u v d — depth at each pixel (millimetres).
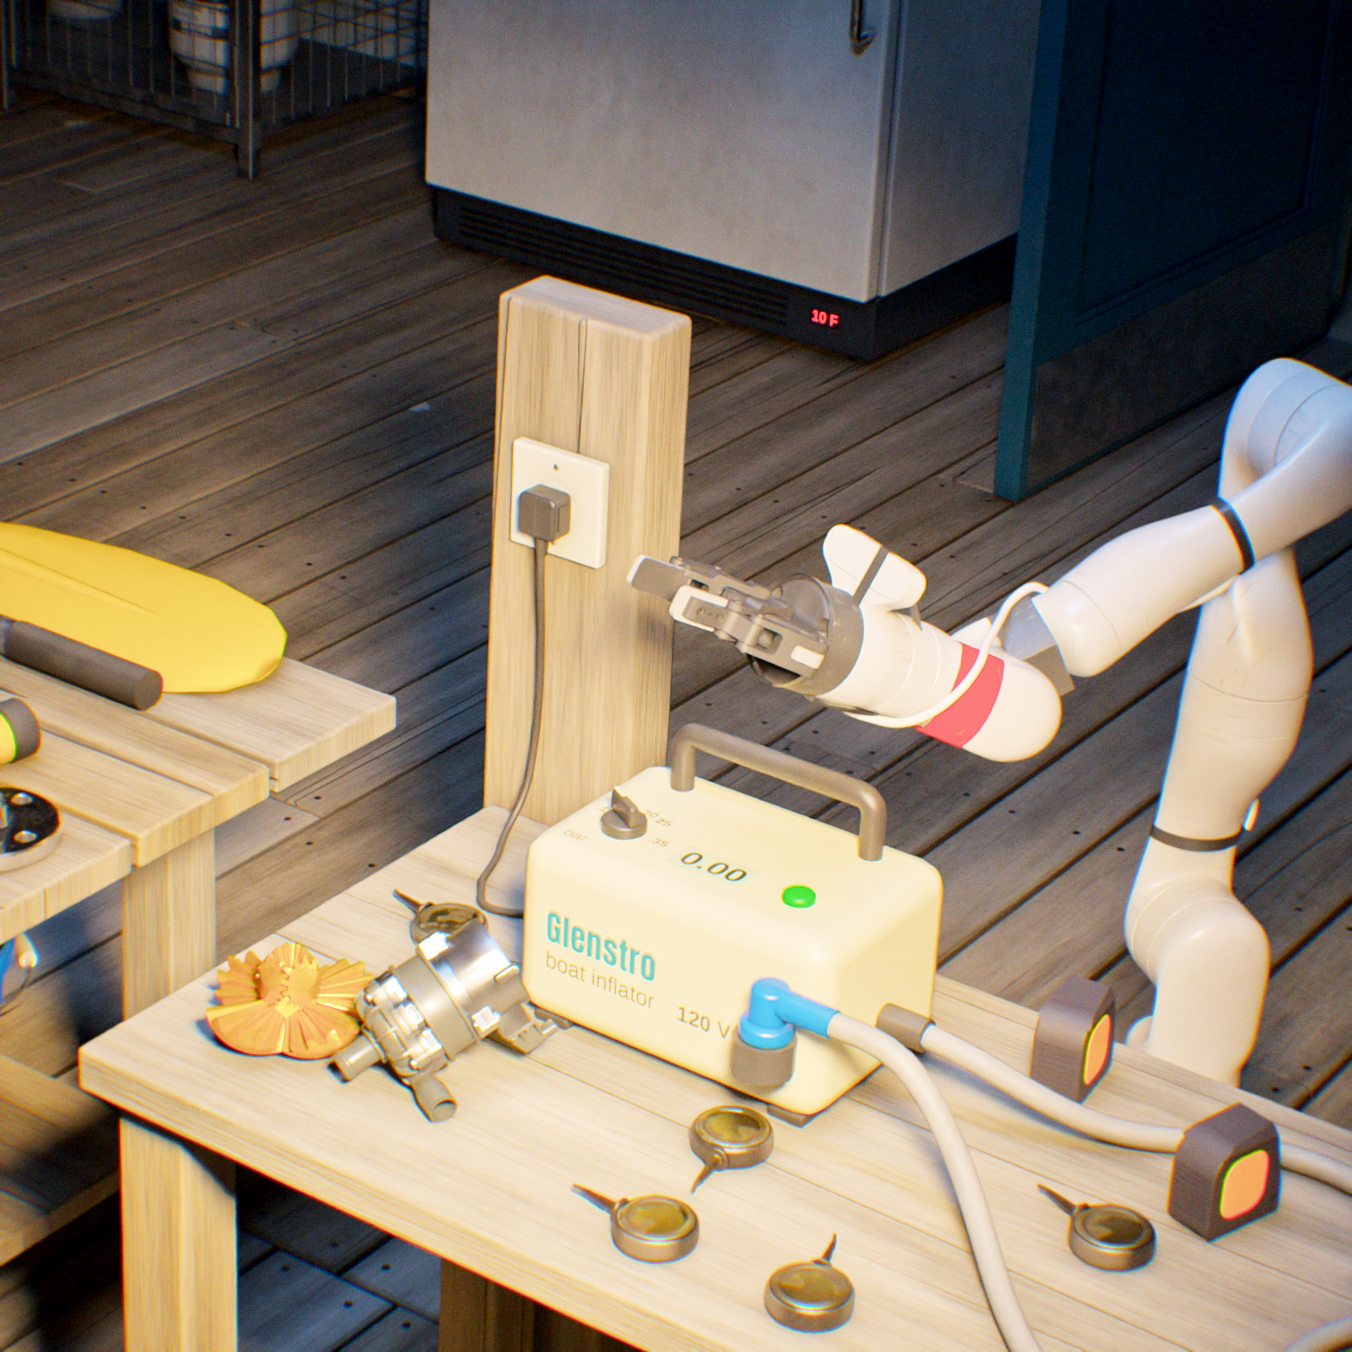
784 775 2470
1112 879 4048
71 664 2869
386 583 4686
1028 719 2437
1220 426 5351
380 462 5059
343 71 6538
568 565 2693
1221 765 2633
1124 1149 2414
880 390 5417
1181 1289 2269
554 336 2625
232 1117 2395
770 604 2296
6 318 5514
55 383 5276
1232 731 2616
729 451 5163
